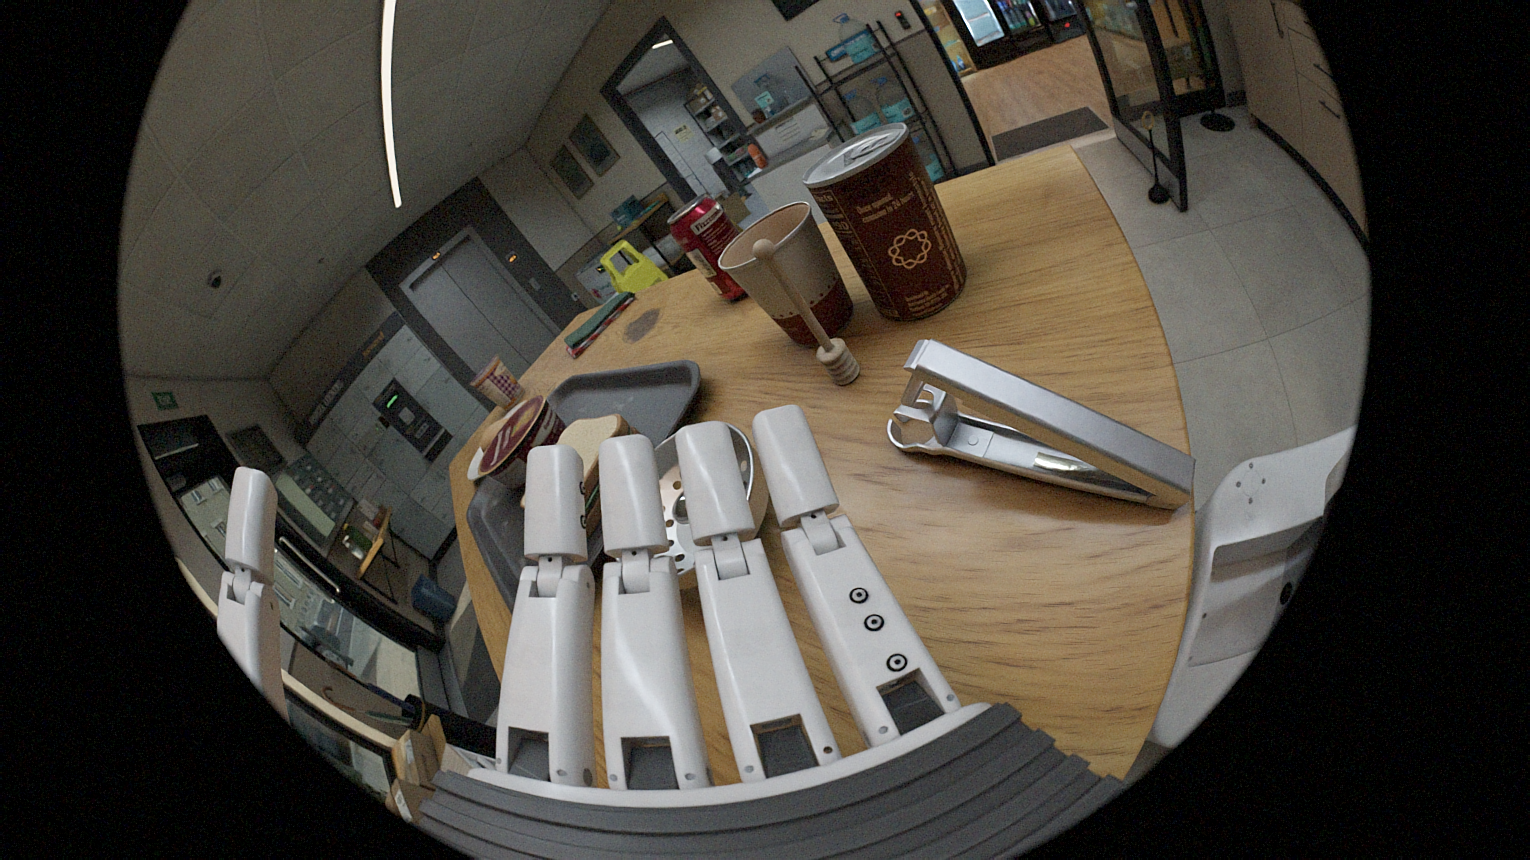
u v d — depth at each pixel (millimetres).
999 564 100
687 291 597
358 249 2328
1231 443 332
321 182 1262
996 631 79
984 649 76
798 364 285
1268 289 370
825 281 263
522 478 361
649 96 5818
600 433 306
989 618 85
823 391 245
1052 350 154
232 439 650
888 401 205
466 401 2942
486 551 275
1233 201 614
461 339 3473
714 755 78
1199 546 180
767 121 2432
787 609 136
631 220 3683
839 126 2295
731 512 73
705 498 75
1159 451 68
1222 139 744
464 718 587
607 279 4075
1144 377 105
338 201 1572
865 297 299
